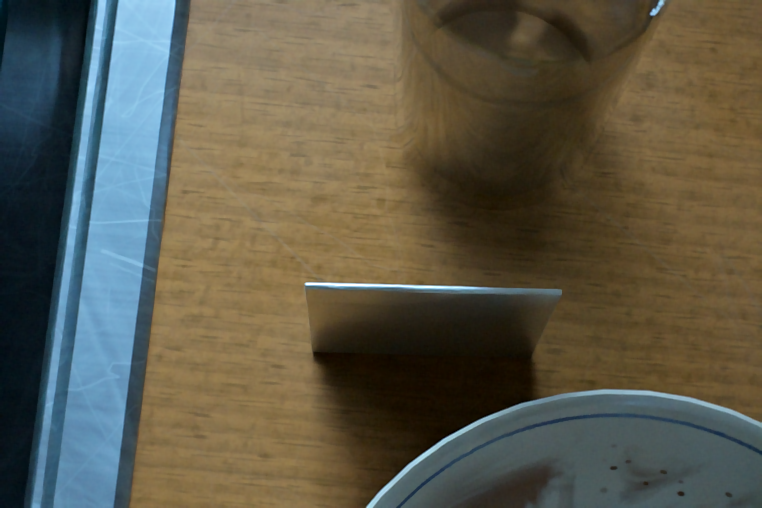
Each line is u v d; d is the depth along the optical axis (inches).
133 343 21.83
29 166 29.40
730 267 22.21
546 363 21.95
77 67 29.57
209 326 22.00
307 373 21.89
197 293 22.07
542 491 20.65
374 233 22.24
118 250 22.05
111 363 21.77
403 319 20.02
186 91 22.58
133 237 22.08
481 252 22.21
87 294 21.94
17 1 29.95
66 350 21.91
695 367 21.96
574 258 22.21
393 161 22.43
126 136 22.33
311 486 21.63
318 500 21.60
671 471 20.40
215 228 22.24
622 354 21.98
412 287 18.73
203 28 22.74
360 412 21.81
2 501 28.25
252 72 22.63
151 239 22.10
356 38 22.73
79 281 22.01
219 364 21.91
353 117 22.53
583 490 20.72
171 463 21.66
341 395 21.85
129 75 22.49
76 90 29.48
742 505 20.37
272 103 22.56
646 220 22.31
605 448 20.18
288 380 21.88
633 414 19.64
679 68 22.70
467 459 19.65
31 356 28.66
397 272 22.15
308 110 22.54
